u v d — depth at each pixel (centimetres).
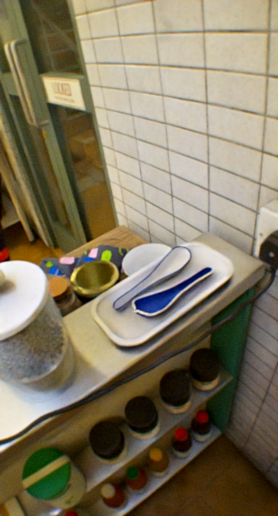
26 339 37.3
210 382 67.1
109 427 59.0
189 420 95.9
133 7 45.0
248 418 84.0
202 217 59.0
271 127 37.6
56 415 35.3
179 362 69.4
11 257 208.1
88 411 57.4
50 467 51.1
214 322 67.7
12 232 231.7
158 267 48.5
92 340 42.6
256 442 87.2
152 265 50.0
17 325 27.7
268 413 73.2
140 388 64.8
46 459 52.3
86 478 59.7
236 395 83.5
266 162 41.0
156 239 78.7
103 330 42.3
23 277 32.1
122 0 46.0
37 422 34.1
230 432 100.9
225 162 47.3
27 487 48.9
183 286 46.0
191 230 64.2
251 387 74.3
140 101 56.6
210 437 97.3
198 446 95.8
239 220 51.1
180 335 42.6
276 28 30.1
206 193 54.7
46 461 52.0
